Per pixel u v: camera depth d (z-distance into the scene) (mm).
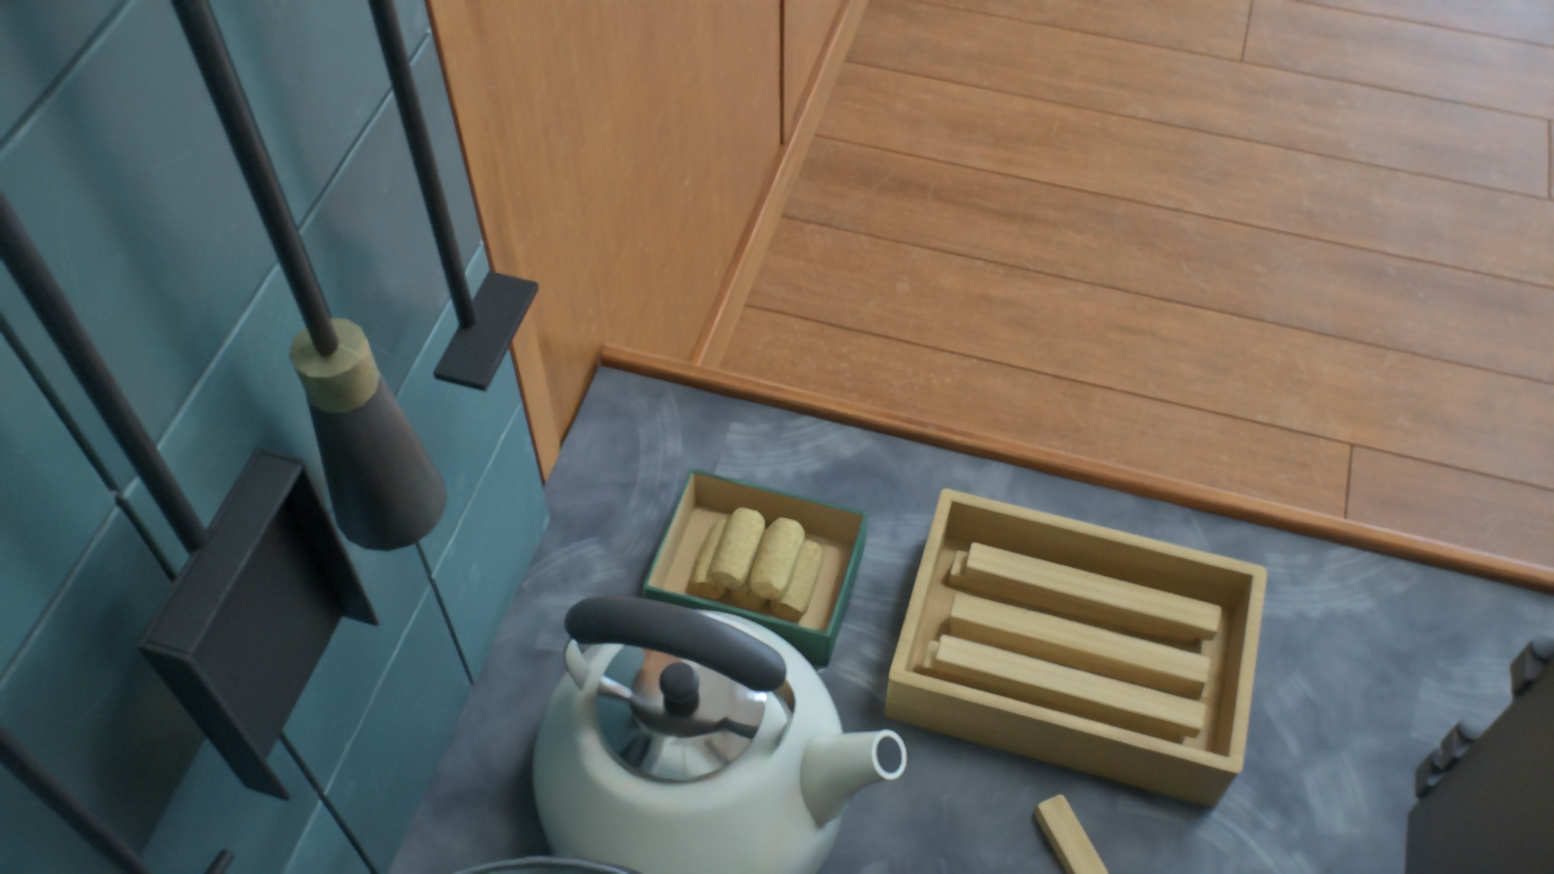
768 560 991
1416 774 841
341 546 618
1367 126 1729
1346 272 1599
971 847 929
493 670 1002
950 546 1046
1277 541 1056
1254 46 1811
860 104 1756
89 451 529
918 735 972
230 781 688
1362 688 990
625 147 1100
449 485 863
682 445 1108
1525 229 1633
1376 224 1639
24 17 445
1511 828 681
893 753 828
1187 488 1068
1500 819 698
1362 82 1773
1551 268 1600
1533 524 1413
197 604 531
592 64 991
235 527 549
